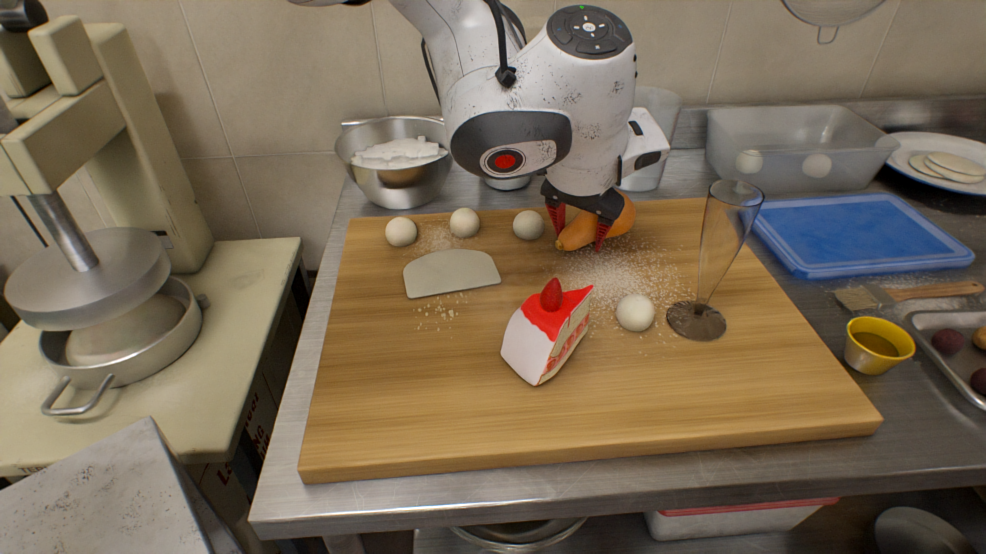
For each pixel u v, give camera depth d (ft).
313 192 3.508
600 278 2.245
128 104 2.546
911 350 1.853
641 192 2.964
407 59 3.017
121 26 2.533
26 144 1.948
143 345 2.564
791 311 2.071
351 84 3.084
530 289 2.197
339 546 1.910
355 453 1.618
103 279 2.350
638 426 1.677
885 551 3.443
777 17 3.009
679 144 3.349
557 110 1.496
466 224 2.442
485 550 3.492
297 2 1.094
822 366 1.854
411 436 1.661
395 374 1.857
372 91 3.117
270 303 2.937
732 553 3.452
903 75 3.275
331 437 1.663
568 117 1.517
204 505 2.225
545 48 1.416
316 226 3.675
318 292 2.345
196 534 1.631
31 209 3.443
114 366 2.414
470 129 1.505
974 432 1.744
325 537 1.872
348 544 1.930
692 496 1.644
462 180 3.100
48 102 2.193
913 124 3.371
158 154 2.780
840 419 1.684
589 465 1.676
